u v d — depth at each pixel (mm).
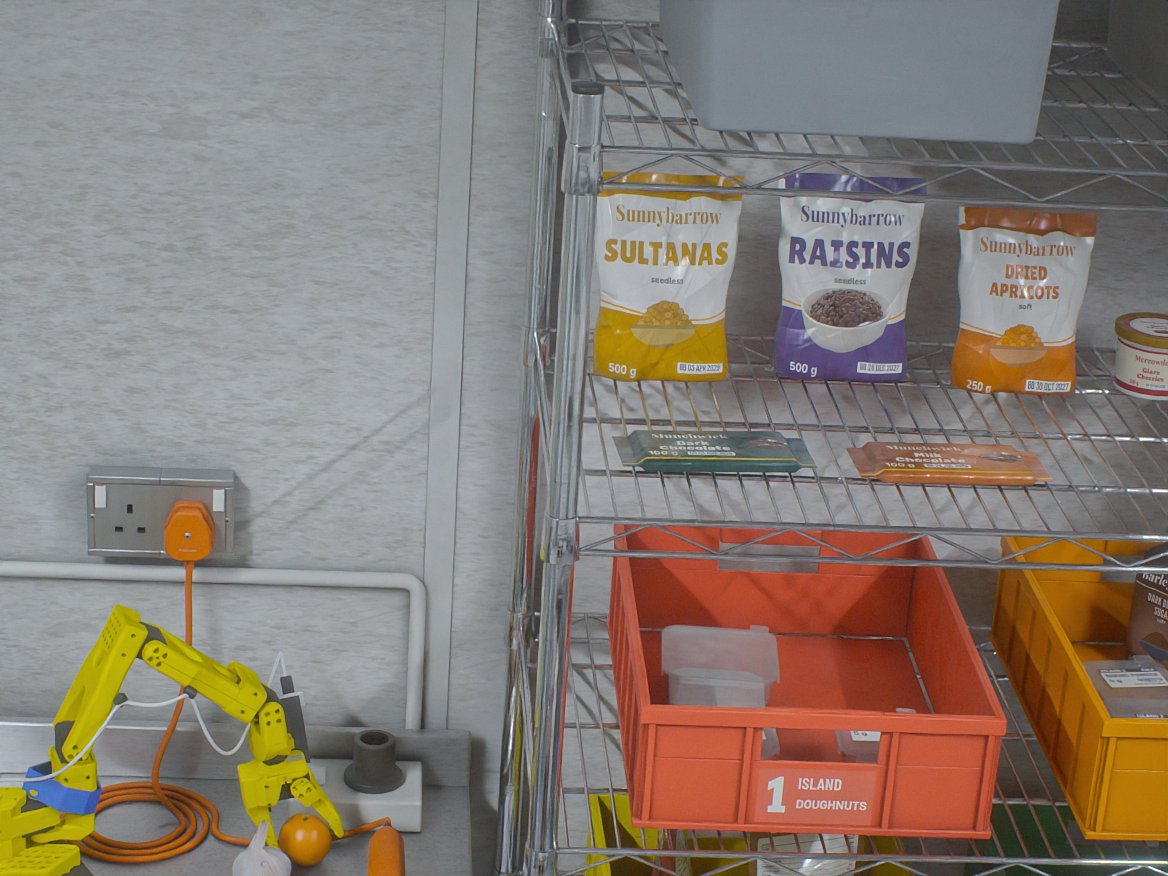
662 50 2231
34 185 2404
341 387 2493
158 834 2511
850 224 2282
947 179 2428
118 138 2389
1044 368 2314
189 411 2498
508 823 2642
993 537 2576
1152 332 2323
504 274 2453
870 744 2312
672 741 2123
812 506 2557
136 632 2291
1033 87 1937
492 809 2682
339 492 2536
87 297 2449
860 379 2336
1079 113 2406
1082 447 2541
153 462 2518
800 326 2313
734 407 2513
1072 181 2432
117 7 2340
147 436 2507
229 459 2519
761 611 2514
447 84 2376
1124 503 2566
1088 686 2182
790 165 2419
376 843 2412
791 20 1910
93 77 2365
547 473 2171
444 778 2625
